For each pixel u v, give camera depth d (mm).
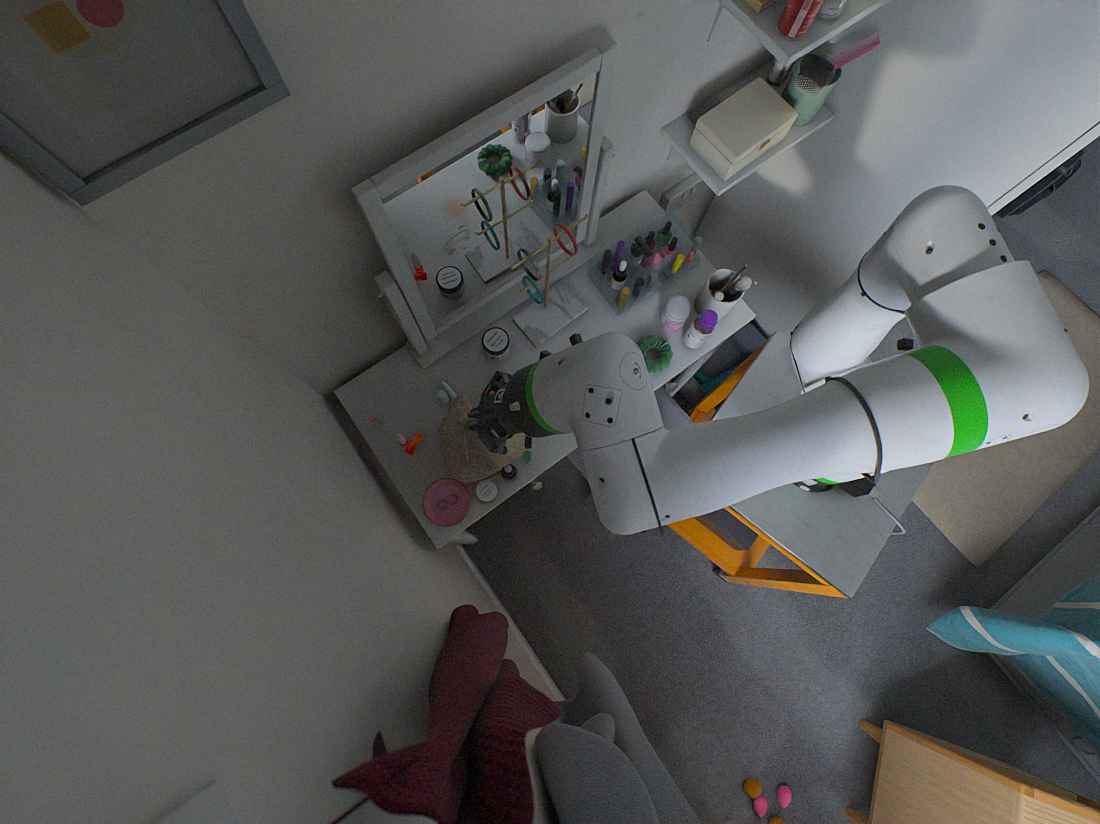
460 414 918
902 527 1154
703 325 1170
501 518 1922
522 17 744
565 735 832
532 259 1017
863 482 1111
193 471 442
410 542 1118
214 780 241
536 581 1870
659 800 726
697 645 1826
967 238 611
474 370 1263
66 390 352
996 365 570
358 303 1058
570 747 792
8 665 206
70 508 288
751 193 1630
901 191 1234
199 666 302
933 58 1030
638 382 621
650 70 1026
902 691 1800
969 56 981
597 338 630
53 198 537
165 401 477
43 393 329
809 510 1163
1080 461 2001
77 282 467
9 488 259
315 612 485
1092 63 852
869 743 1759
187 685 284
